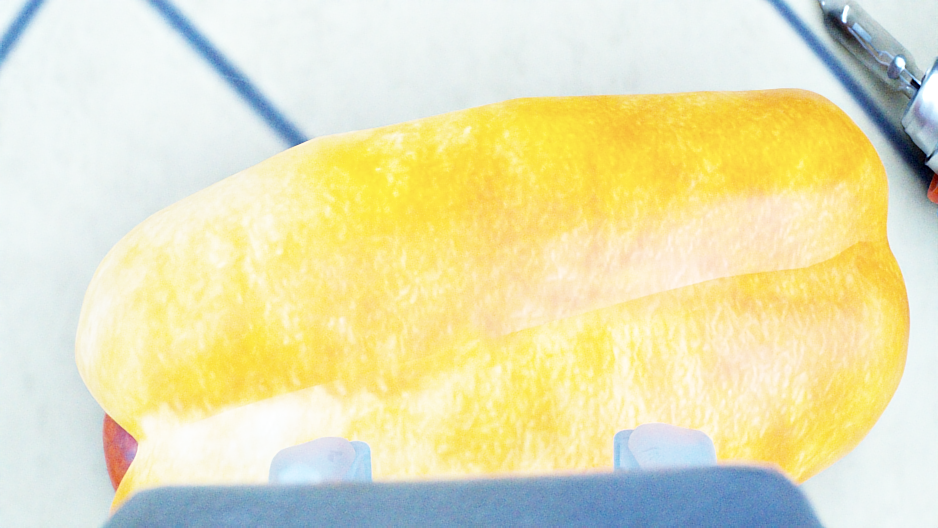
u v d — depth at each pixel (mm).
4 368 198
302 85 216
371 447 161
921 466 237
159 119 209
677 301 176
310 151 176
